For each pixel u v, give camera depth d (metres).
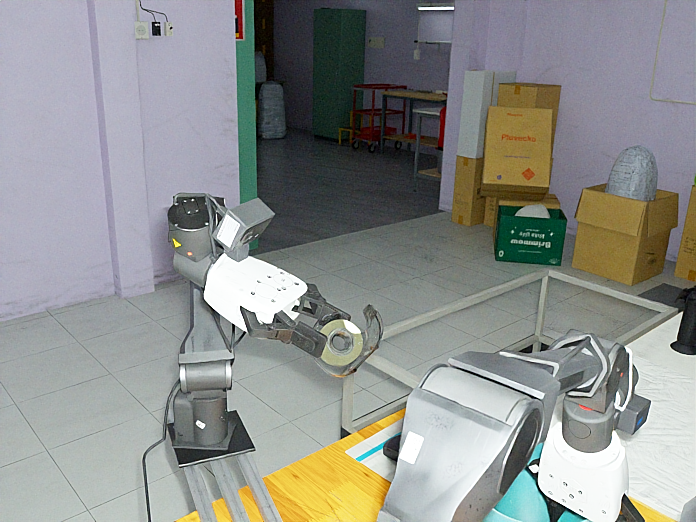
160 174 3.681
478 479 0.423
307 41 9.857
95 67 3.247
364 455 1.107
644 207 3.885
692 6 4.119
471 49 5.175
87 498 2.076
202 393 1.052
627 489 0.758
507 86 4.859
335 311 0.806
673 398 1.311
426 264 4.335
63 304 3.506
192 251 0.791
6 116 3.068
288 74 10.378
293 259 4.356
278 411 2.596
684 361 1.470
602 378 0.632
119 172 3.415
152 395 2.681
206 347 1.065
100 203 3.493
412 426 0.460
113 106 3.299
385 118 8.879
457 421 0.445
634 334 1.648
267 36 10.296
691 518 0.654
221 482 1.000
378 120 9.040
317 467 1.074
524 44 5.092
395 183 6.707
